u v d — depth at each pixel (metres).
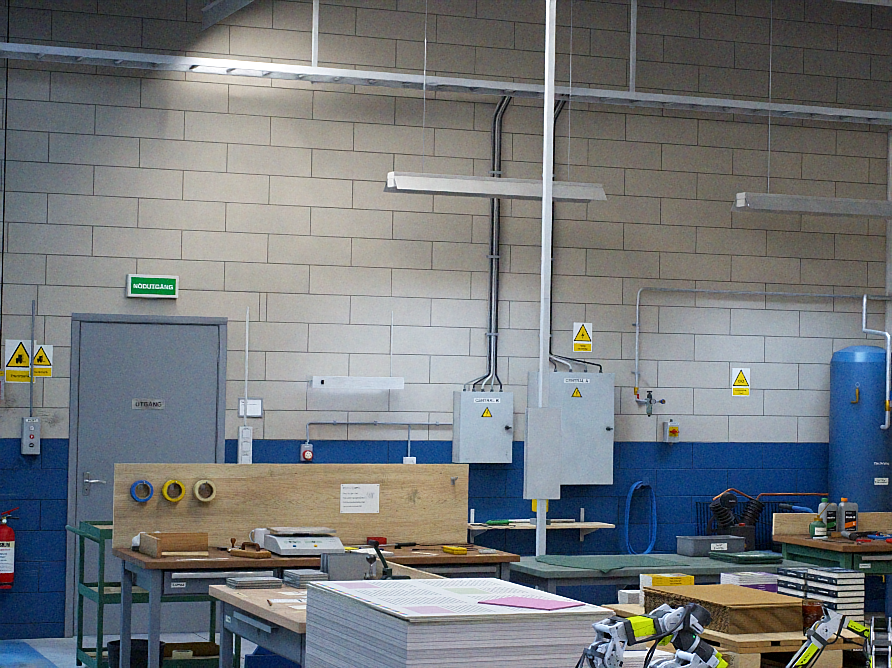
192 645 11.005
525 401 14.271
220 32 13.458
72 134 13.078
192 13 13.387
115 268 13.176
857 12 15.345
